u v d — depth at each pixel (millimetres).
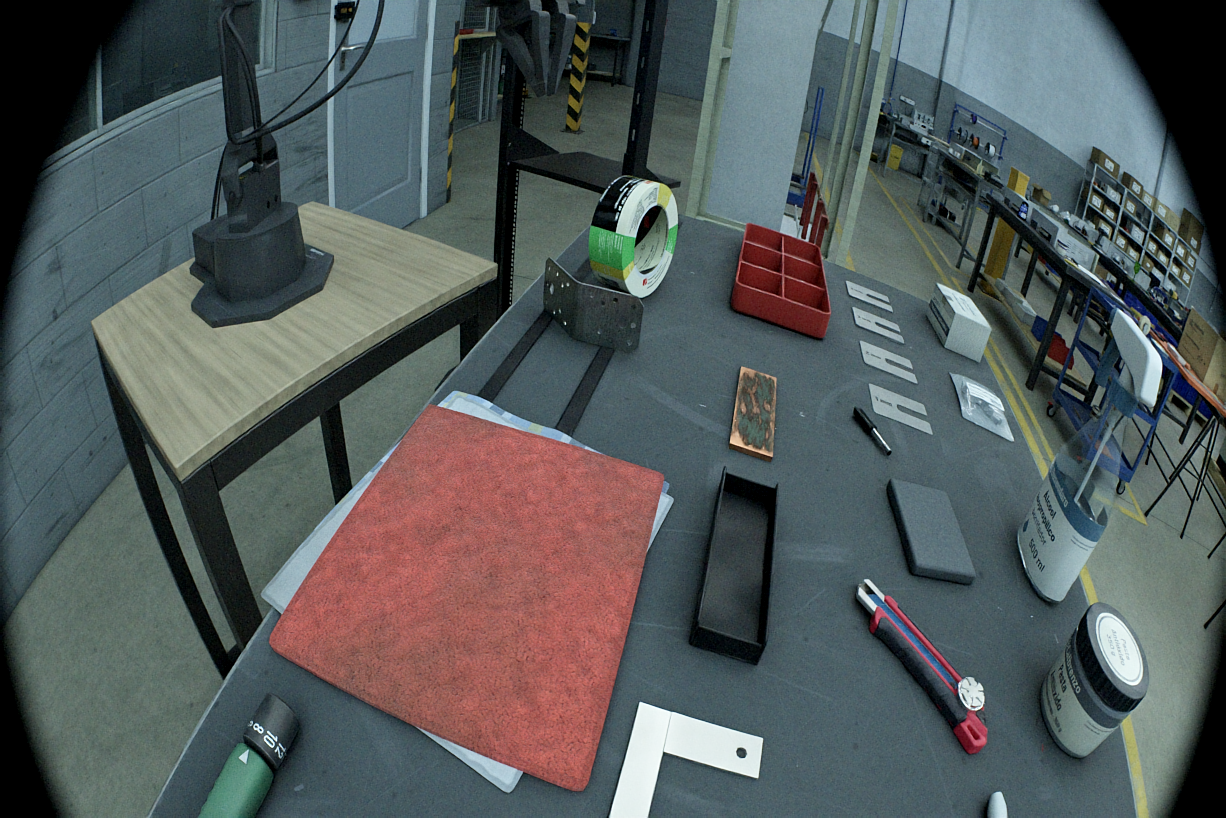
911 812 284
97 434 1342
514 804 273
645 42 1327
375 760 274
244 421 462
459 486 423
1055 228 2821
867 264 3949
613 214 622
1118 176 7213
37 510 1078
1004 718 332
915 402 634
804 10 2372
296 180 2110
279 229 584
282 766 256
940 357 753
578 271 732
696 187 2411
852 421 579
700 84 9626
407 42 2537
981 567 445
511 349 580
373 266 702
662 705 328
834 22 8211
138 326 552
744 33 2540
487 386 524
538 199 3759
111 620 1106
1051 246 2805
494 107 5753
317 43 1886
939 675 344
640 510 432
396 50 2476
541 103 7068
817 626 383
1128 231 7342
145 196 1309
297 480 1626
